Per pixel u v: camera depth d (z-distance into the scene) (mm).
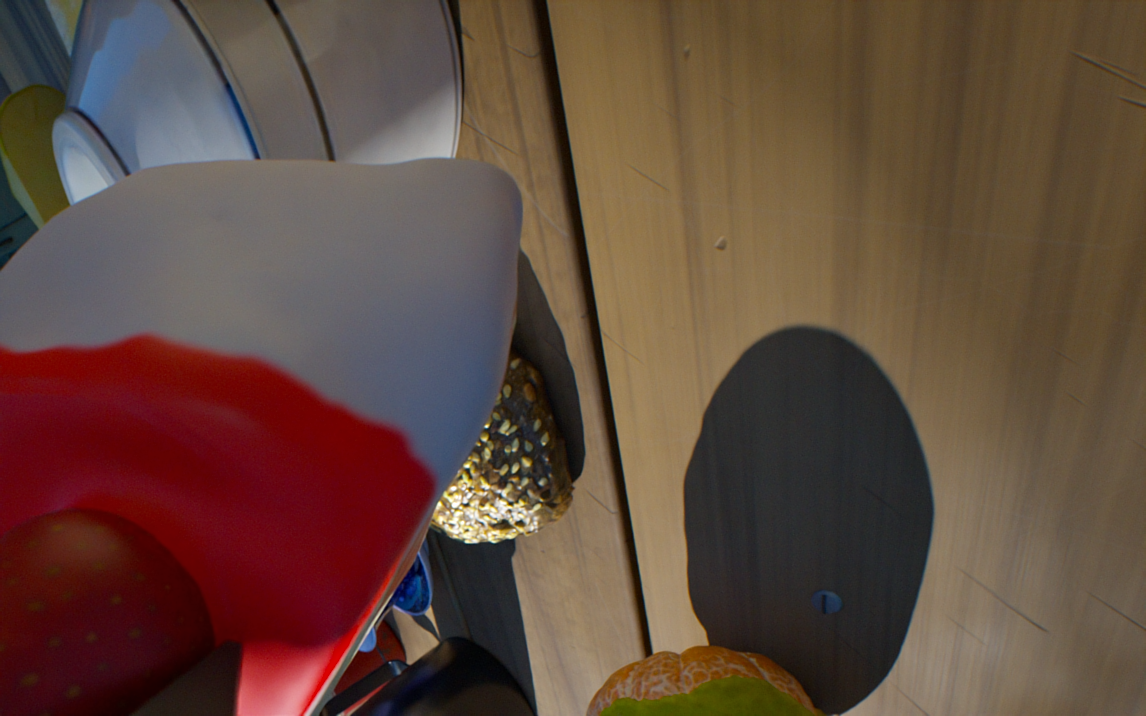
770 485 193
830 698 220
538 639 355
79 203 93
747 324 172
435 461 65
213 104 165
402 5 180
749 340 174
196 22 160
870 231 140
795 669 225
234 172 90
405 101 189
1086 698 158
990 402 141
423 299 68
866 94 129
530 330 234
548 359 234
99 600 54
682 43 148
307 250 75
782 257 157
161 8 161
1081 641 152
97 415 66
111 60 172
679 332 189
